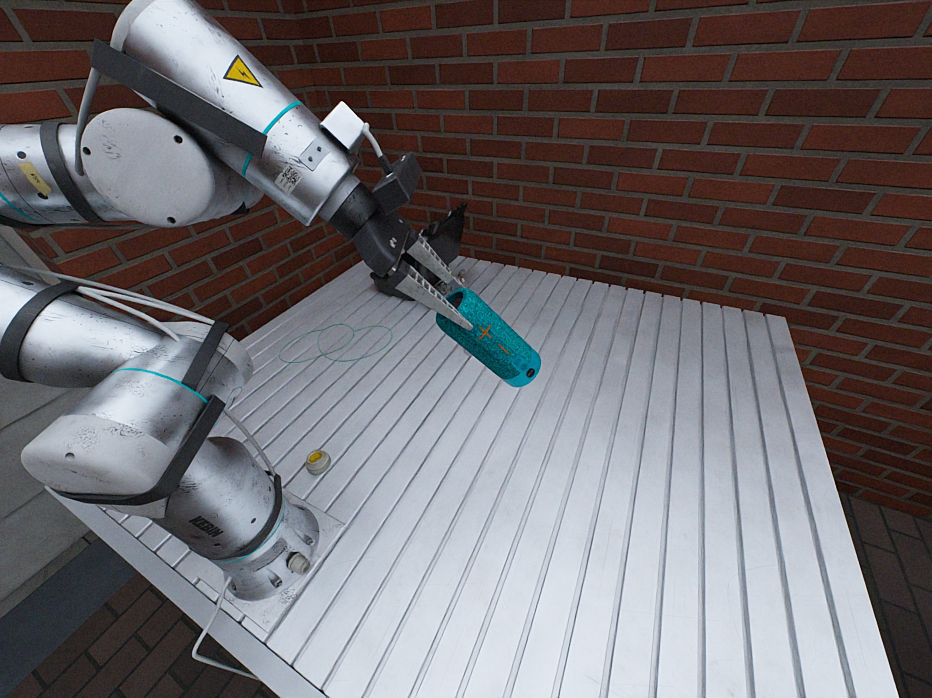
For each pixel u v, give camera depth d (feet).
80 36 2.976
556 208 4.418
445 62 4.006
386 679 1.663
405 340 3.609
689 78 3.184
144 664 3.853
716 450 2.510
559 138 3.941
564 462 2.486
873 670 1.620
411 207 5.411
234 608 1.903
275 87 1.083
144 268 3.782
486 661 1.697
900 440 4.204
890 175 2.981
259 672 1.707
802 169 3.202
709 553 2.013
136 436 1.126
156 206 1.087
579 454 2.574
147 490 1.146
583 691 1.606
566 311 3.885
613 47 3.291
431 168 4.869
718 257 3.927
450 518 2.222
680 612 1.812
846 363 3.977
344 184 1.235
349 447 2.689
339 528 2.158
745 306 4.101
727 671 1.637
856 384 4.059
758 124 3.158
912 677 3.538
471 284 4.454
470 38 3.760
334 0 4.149
